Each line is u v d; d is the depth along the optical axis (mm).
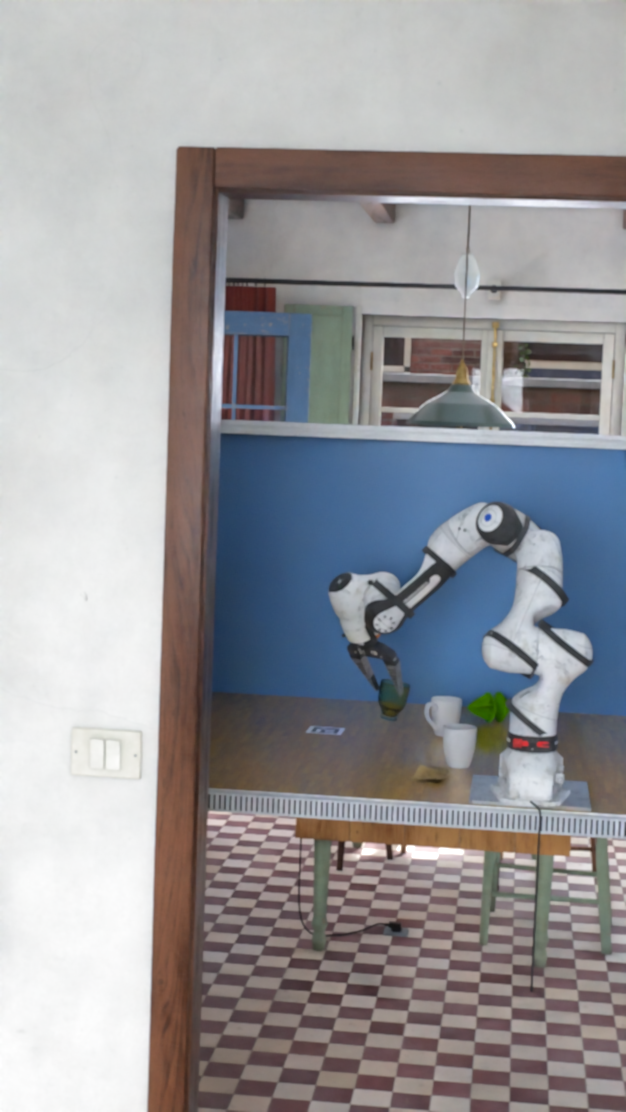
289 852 6747
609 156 2920
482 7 2939
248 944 5598
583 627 5156
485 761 4427
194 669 3078
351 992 5180
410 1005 5087
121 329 3059
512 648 3989
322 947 5560
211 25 2996
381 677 5243
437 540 4278
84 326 3067
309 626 5257
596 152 2936
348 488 5207
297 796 3972
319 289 8500
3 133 3056
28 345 3082
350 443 5196
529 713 4001
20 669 3133
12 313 3080
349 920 5895
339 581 4374
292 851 6763
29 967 3178
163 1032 3140
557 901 6217
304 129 2992
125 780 3126
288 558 5247
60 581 3110
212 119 3009
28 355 3083
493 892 5670
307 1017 4957
